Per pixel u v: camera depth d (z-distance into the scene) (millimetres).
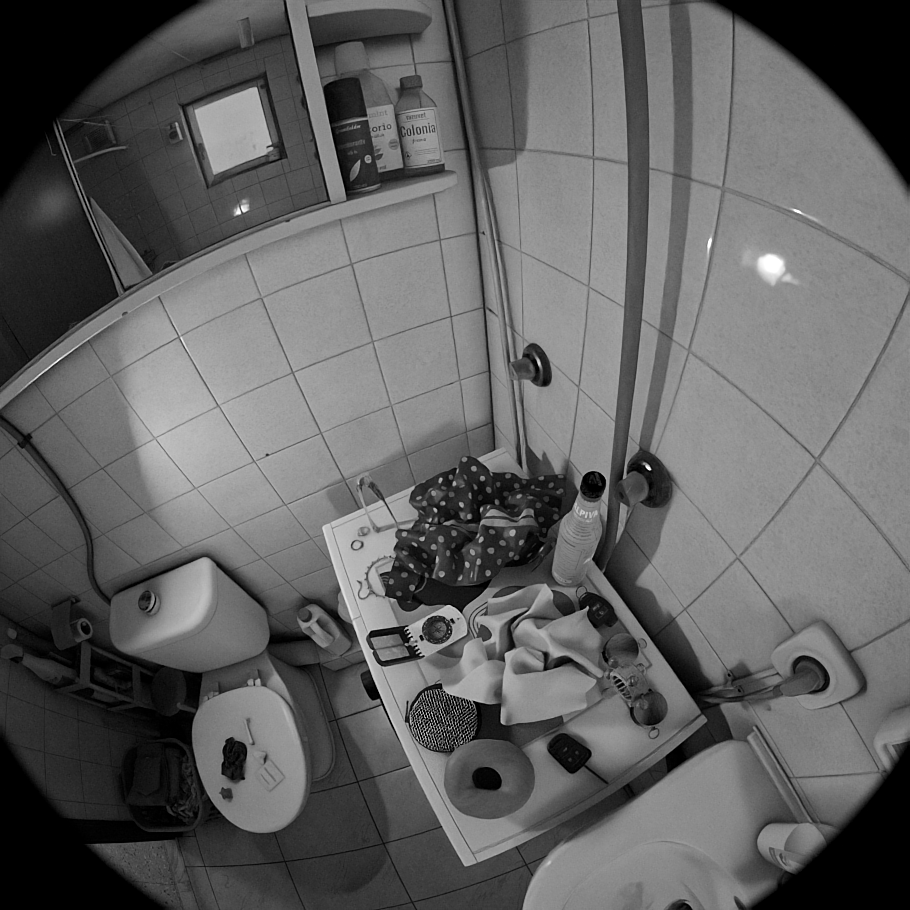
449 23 289
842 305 144
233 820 590
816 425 197
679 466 372
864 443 159
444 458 942
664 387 351
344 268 539
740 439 277
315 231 478
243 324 526
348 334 623
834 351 163
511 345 658
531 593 517
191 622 676
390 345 673
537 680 395
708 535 356
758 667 308
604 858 260
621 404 369
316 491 839
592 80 219
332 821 885
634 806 299
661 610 492
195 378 543
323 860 778
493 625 475
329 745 1054
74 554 613
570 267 409
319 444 756
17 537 493
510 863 761
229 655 845
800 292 171
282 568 975
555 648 420
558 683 399
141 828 578
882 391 136
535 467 779
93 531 609
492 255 534
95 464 529
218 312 492
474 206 545
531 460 785
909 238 81
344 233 499
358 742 1087
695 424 328
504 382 758
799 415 210
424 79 361
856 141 78
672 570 440
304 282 527
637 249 254
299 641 1244
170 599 716
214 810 734
